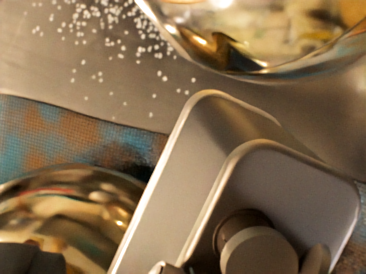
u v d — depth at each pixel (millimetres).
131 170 306
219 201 78
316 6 171
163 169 114
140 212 116
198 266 80
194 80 299
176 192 98
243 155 78
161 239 95
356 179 280
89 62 313
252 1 175
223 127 91
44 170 280
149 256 97
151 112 305
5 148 325
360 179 280
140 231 110
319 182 79
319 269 68
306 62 186
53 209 259
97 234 253
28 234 259
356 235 279
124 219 257
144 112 306
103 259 251
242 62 194
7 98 323
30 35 321
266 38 182
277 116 289
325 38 178
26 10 322
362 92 278
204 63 207
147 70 305
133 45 306
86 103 314
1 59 326
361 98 278
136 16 306
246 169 78
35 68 321
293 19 175
